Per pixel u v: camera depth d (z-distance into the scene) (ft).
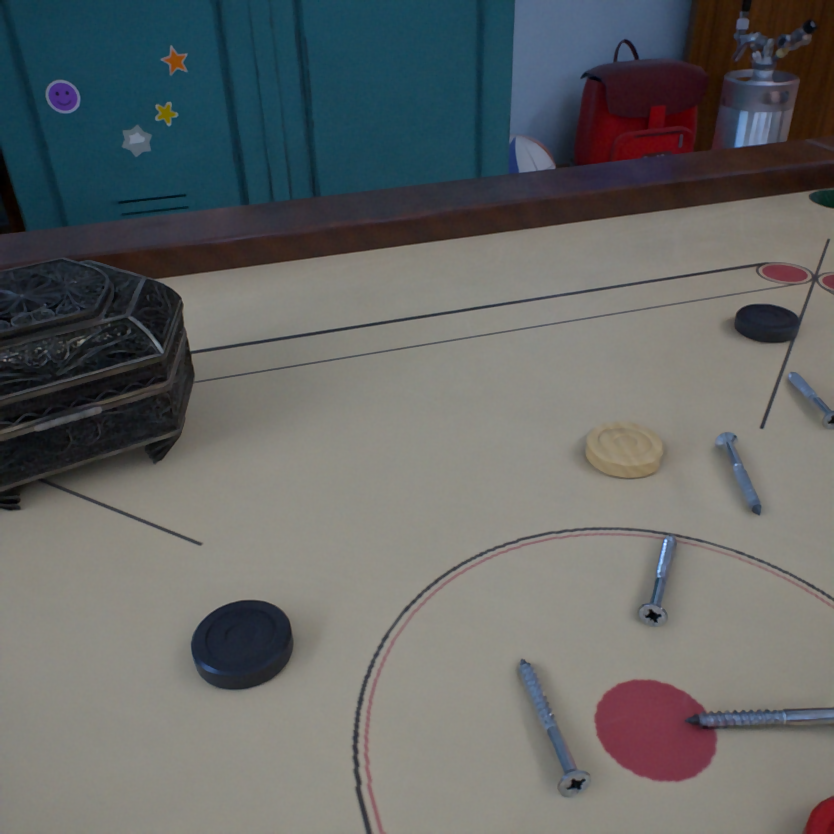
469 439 1.156
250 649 0.821
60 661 0.848
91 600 0.918
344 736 0.766
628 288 1.550
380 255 1.713
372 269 1.655
